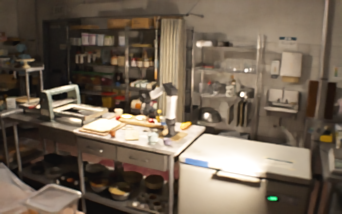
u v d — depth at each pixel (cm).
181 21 385.1
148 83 450.0
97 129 254.2
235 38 424.7
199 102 466.7
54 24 577.7
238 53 427.0
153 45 426.7
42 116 289.8
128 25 456.0
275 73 401.0
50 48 593.5
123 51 507.8
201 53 450.5
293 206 191.4
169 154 223.3
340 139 214.1
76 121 288.4
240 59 427.4
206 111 425.8
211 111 424.5
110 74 475.0
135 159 230.9
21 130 526.4
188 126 281.3
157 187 285.0
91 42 473.3
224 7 422.6
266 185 197.0
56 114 287.8
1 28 573.2
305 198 187.0
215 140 254.4
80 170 270.0
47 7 564.4
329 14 212.3
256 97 401.9
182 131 266.2
